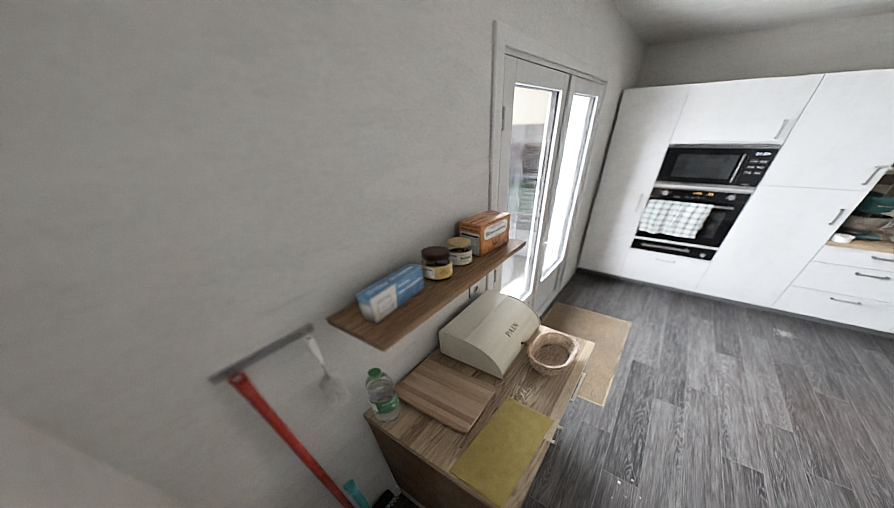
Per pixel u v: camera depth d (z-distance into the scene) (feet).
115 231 1.208
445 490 2.843
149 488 1.610
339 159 1.894
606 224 9.147
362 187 2.108
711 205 7.321
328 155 1.826
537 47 3.321
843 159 5.922
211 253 1.503
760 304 8.055
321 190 1.866
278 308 1.901
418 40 2.072
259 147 1.517
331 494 3.086
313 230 1.914
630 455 4.866
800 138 6.081
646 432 5.211
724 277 8.176
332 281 2.174
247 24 1.320
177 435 1.666
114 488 1.327
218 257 1.534
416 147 2.400
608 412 5.588
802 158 6.213
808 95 5.733
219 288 1.587
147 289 1.350
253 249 1.659
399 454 3.093
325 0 1.533
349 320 2.203
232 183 1.475
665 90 6.796
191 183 1.349
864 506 4.144
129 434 1.481
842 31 6.226
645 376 6.333
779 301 7.783
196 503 1.898
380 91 1.966
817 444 4.932
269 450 2.231
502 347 3.417
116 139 1.129
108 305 1.265
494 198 3.713
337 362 2.500
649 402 5.755
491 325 3.595
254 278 1.717
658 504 4.241
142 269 1.313
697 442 5.025
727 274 8.098
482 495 2.338
